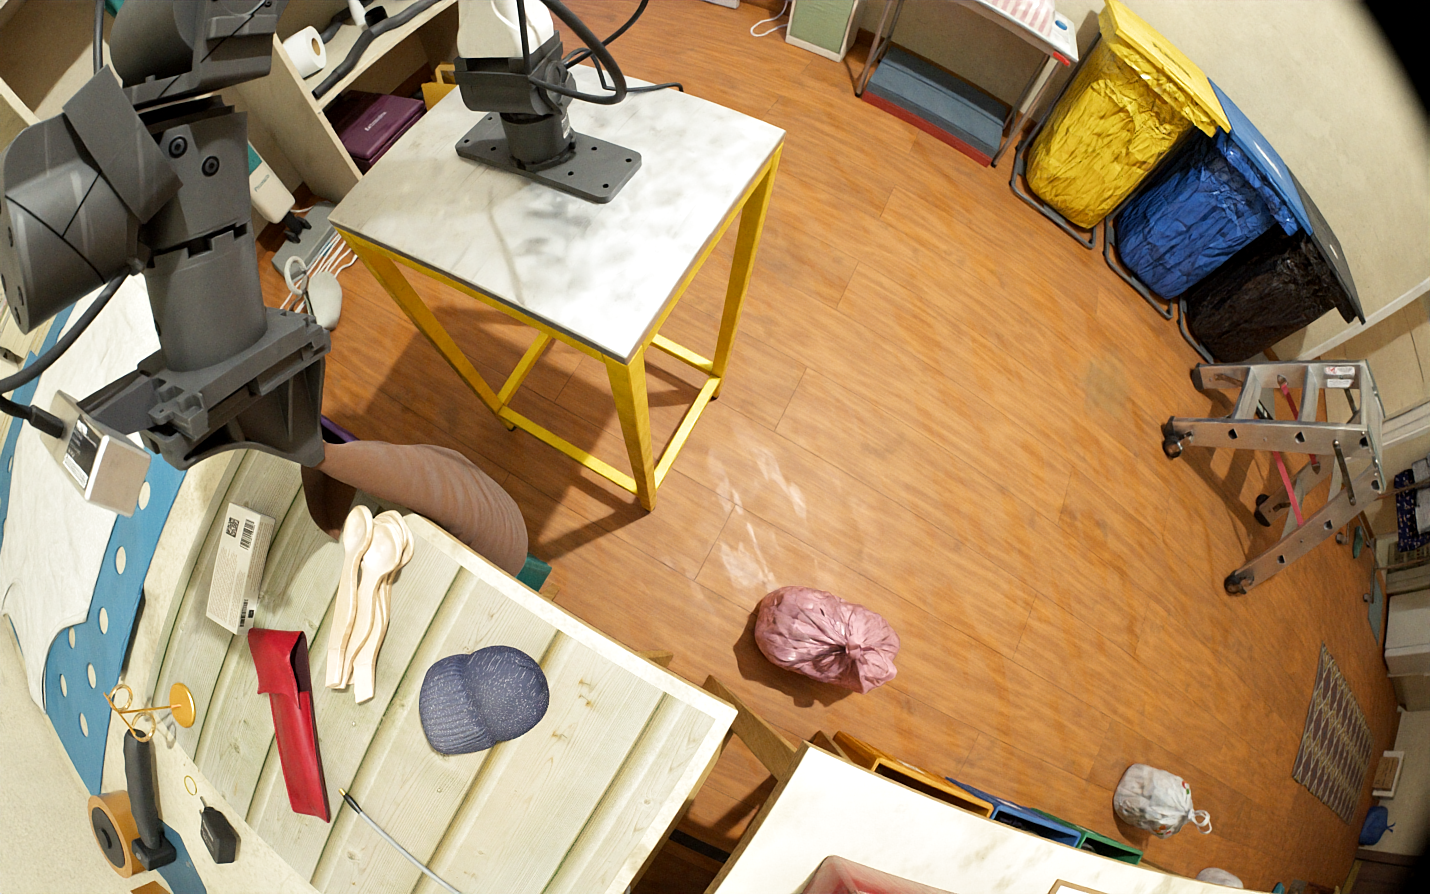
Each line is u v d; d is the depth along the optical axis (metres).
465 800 0.331
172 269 0.129
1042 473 1.178
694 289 1.268
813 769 0.342
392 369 1.218
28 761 0.227
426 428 1.184
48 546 0.348
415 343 1.234
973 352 1.248
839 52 1.486
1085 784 0.987
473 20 0.265
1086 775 0.993
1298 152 0.562
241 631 0.337
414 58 1.358
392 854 0.316
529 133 0.393
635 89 0.473
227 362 0.165
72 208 0.067
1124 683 1.048
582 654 0.358
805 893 0.310
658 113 0.470
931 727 1.043
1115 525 1.148
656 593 1.110
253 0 0.087
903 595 1.111
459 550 0.374
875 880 0.291
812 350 1.236
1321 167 0.499
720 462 1.173
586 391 1.206
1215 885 0.272
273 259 1.266
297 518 0.376
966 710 1.049
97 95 0.056
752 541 1.136
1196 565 1.119
